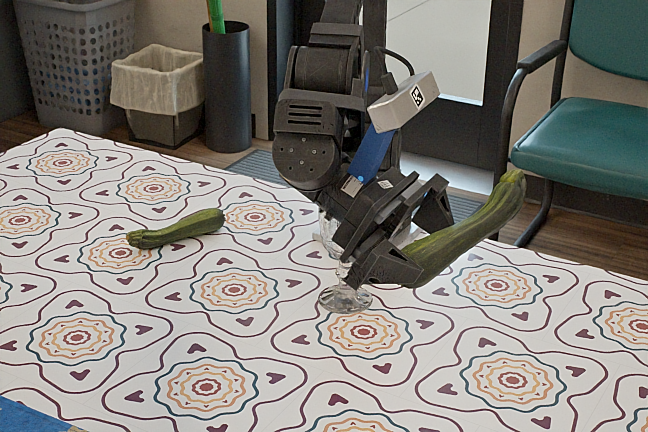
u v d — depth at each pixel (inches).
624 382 51.88
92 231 66.17
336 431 48.12
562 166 111.34
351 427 48.40
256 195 71.32
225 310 57.67
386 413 49.39
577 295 59.56
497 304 58.56
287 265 62.40
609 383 51.79
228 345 54.51
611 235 133.90
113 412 49.24
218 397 50.39
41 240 64.99
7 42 164.92
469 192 145.38
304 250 64.15
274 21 152.85
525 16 133.12
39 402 49.88
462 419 49.03
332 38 39.59
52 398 50.18
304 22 157.55
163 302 58.38
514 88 112.95
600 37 124.01
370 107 34.79
